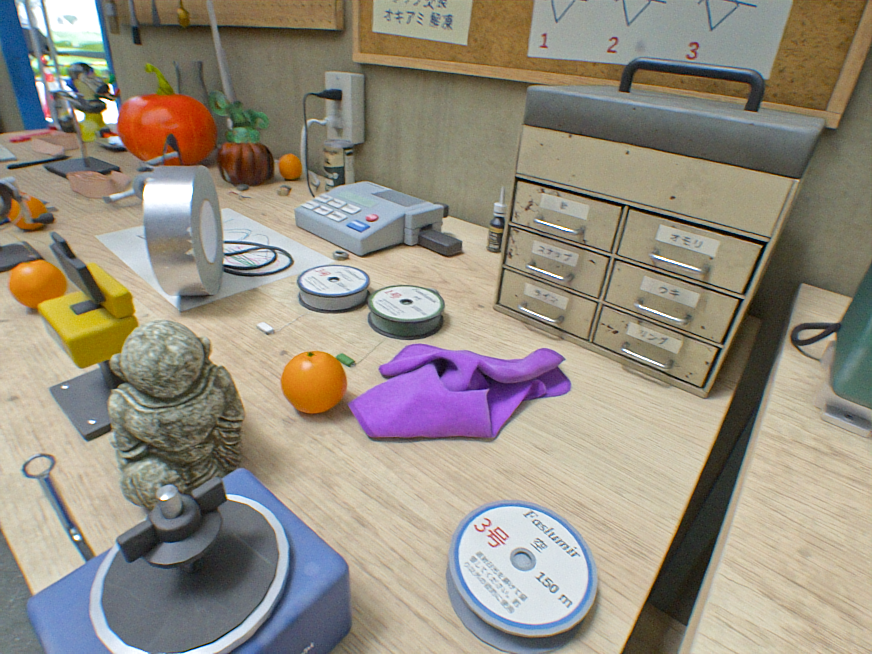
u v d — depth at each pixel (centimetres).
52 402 37.6
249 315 51.4
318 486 32.7
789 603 21.1
